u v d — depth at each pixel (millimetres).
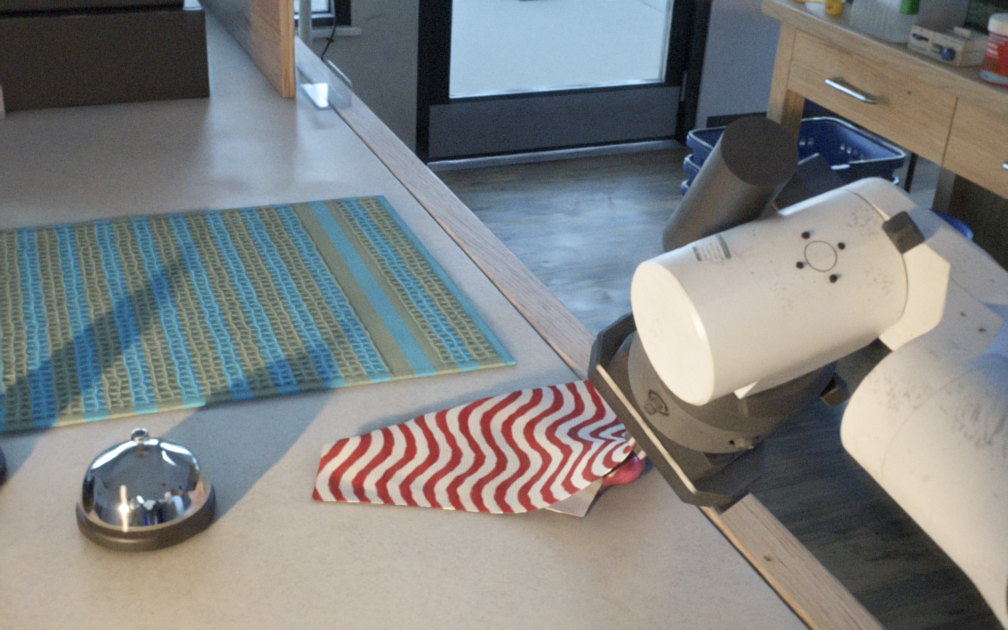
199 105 1515
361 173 1336
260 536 771
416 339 1003
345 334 1005
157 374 935
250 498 806
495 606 724
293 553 758
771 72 4195
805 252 507
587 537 786
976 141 1969
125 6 1478
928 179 4020
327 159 1369
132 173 1305
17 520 774
